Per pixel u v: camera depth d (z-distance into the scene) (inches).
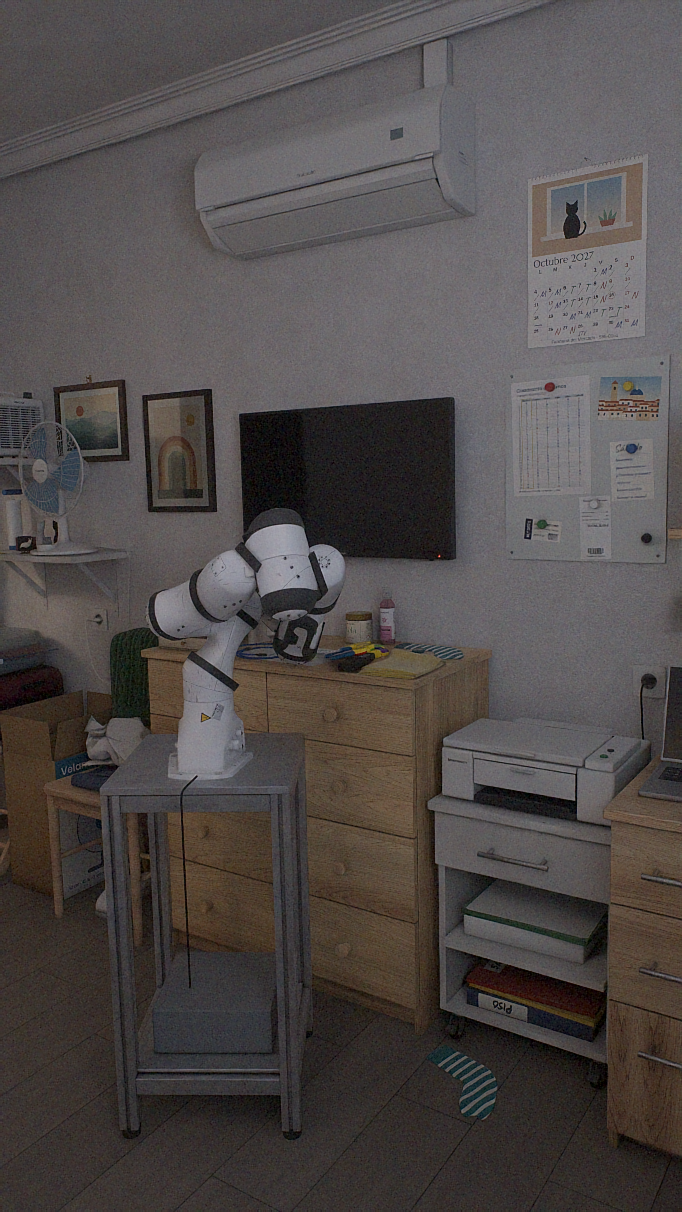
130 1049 76.29
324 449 105.05
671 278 85.59
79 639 137.75
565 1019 84.27
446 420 96.14
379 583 107.28
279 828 73.59
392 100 91.54
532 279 92.66
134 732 112.85
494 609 99.56
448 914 89.35
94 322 128.07
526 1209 68.93
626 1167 72.85
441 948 89.47
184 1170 73.70
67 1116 80.37
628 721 92.84
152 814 88.44
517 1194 70.39
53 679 135.39
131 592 130.38
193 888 104.81
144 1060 78.49
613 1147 75.05
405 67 97.79
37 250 132.74
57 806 115.04
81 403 130.81
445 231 97.49
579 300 90.30
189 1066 77.53
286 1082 76.09
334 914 93.84
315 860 94.38
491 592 99.51
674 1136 71.21
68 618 138.57
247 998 80.42
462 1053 87.78
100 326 127.51
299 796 87.60
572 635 95.03
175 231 118.03
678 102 83.47
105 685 135.76
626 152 86.46
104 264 125.68
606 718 94.07
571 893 80.36
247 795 73.16
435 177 90.15
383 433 100.52
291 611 67.26
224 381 116.50
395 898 89.39
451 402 95.73
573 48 88.01
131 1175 73.31
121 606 131.86
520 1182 71.58
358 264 103.78
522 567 97.19
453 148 90.31
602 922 85.70
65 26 95.20
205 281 116.28
